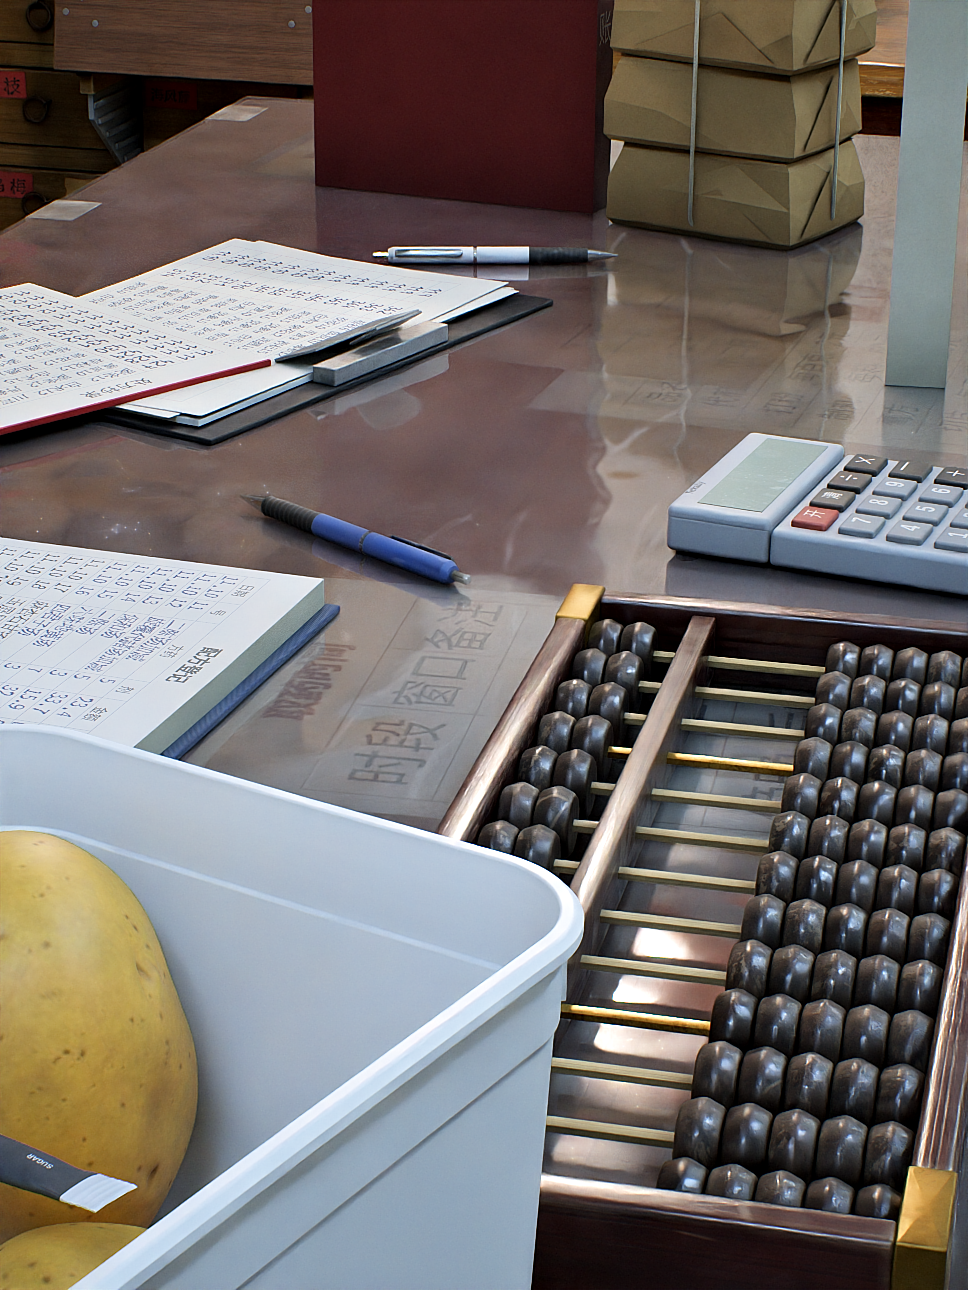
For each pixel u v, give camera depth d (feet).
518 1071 1.725
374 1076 1.551
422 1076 1.613
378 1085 1.549
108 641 3.371
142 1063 1.861
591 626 3.333
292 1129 1.495
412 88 5.678
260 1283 1.514
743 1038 2.474
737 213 5.376
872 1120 2.367
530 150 5.627
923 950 2.613
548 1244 2.195
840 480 3.875
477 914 1.837
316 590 3.544
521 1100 1.740
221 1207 1.433
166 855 1.973
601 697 3.134
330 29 5.701
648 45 5.372
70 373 4.445
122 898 1.904
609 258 5.251
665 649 3.378
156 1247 1.392
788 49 5.200
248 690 3.331
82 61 9.179
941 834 2.804
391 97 5.703
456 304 4.881
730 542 3.745
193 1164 2.033
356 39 5.687
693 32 5.307
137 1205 1.888
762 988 2.561
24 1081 1.816
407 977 1.880
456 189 5.720
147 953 1.890
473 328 4.799
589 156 5.584
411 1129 1.616
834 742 3.076
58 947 1.836
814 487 3.896
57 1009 1.822
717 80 5.328
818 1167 2.284
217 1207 1.431
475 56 5.601
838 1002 2.542
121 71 9.151
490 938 1.837
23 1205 1.855
